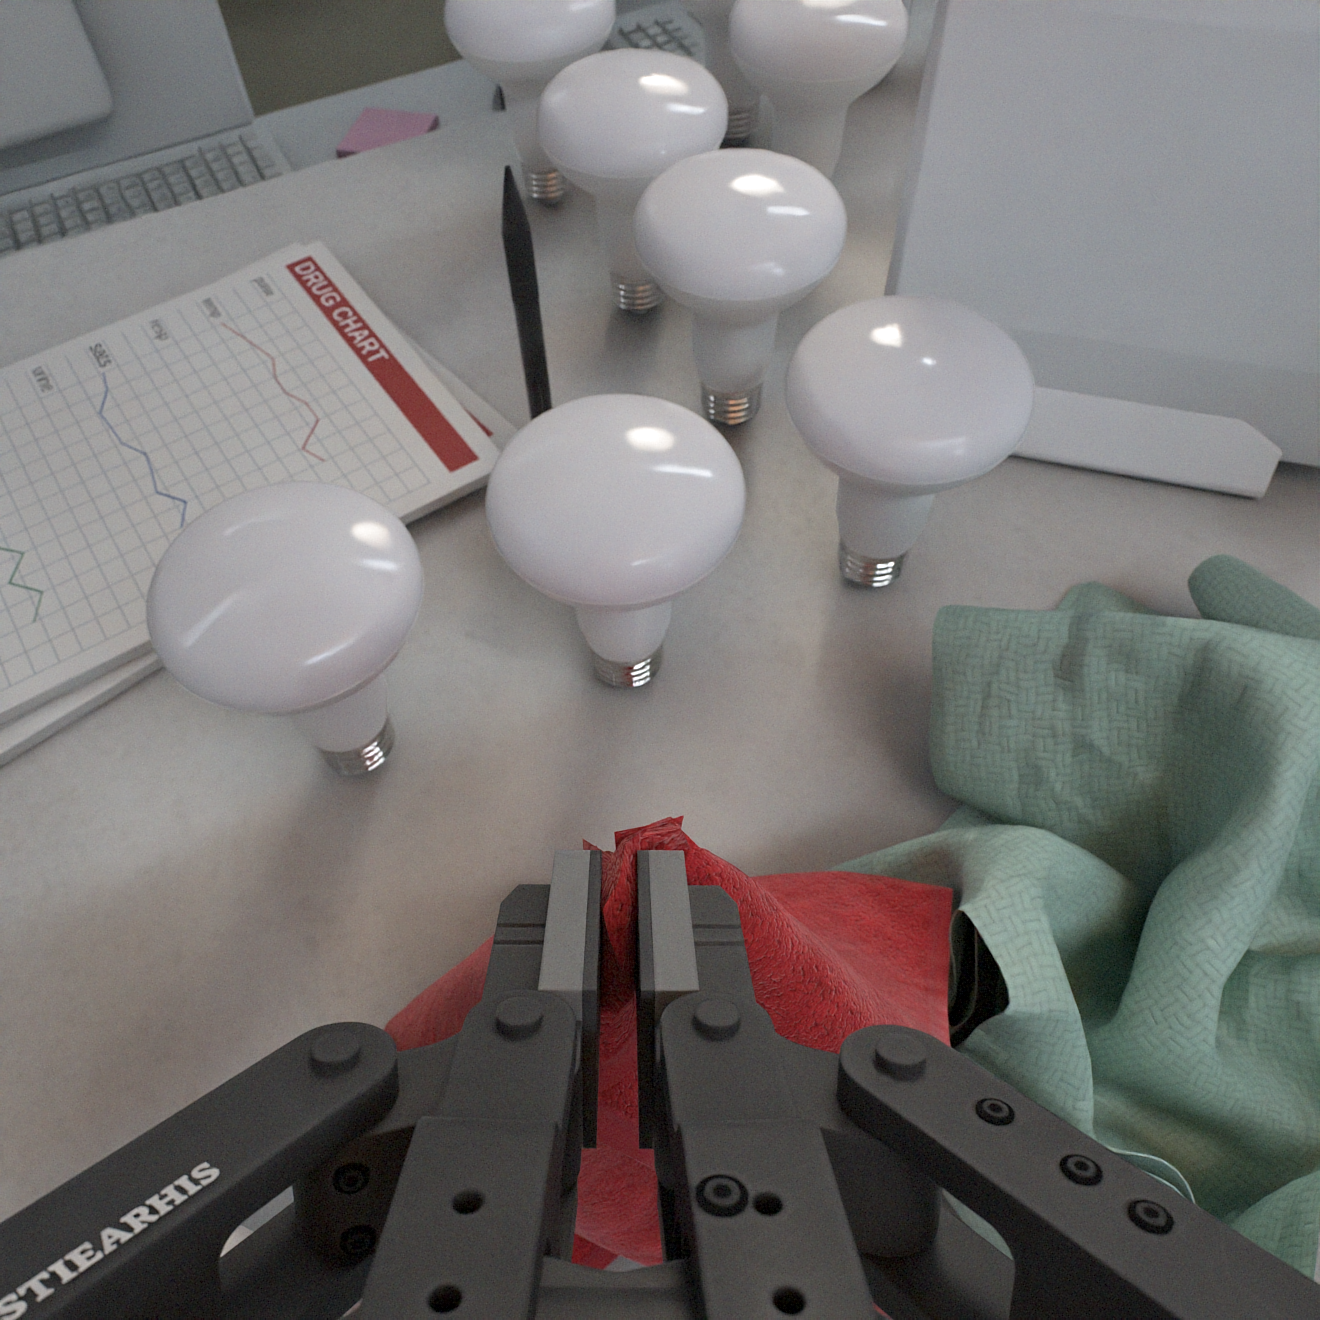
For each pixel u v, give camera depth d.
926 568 0.434
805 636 0.418
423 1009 0.278
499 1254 0.084
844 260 0.545
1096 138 0.355
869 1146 0.109
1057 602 0.422
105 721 0.411
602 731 0.399
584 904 0.143
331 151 1.074
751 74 0.481
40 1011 0.350
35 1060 0.342
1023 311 0.412
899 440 0.330
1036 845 0.278
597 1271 0.091
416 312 0.537
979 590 0.427
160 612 0.305
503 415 0.494
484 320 0.531
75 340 0.518
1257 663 0.281
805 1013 0.181
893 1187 0.110
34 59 0.590
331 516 0.316
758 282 0.384
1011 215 0.384
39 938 0.364
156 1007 0.349
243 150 1.049
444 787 0.389
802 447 0.474
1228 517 0.442
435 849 0.376
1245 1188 0.303
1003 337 0.351
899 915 0.289
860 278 0.536
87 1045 0.343
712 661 0.414
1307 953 0.314
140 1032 0.345
